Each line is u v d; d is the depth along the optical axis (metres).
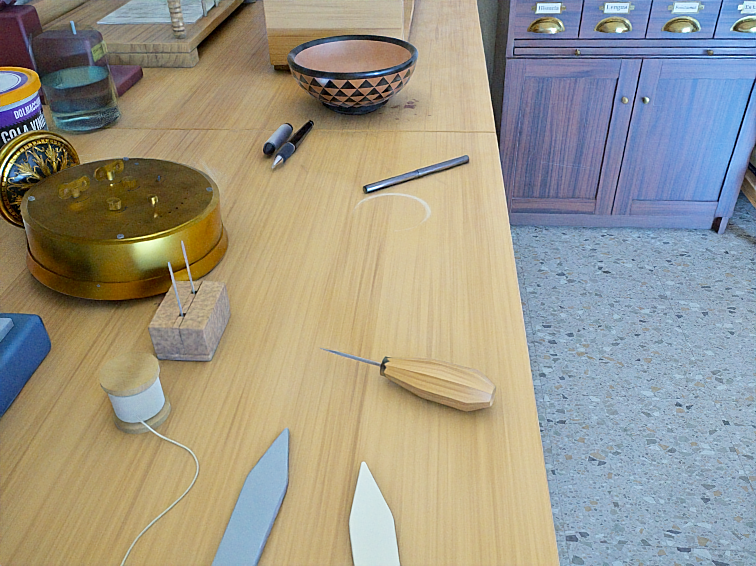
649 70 1.875
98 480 0.351
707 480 1.395
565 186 2.113
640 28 1.830
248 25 1.086
